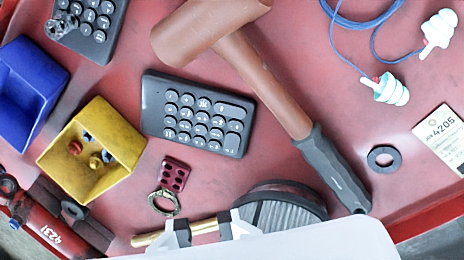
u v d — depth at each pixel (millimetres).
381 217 501
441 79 361
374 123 416
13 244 3568
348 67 385
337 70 391
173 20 357
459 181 429
